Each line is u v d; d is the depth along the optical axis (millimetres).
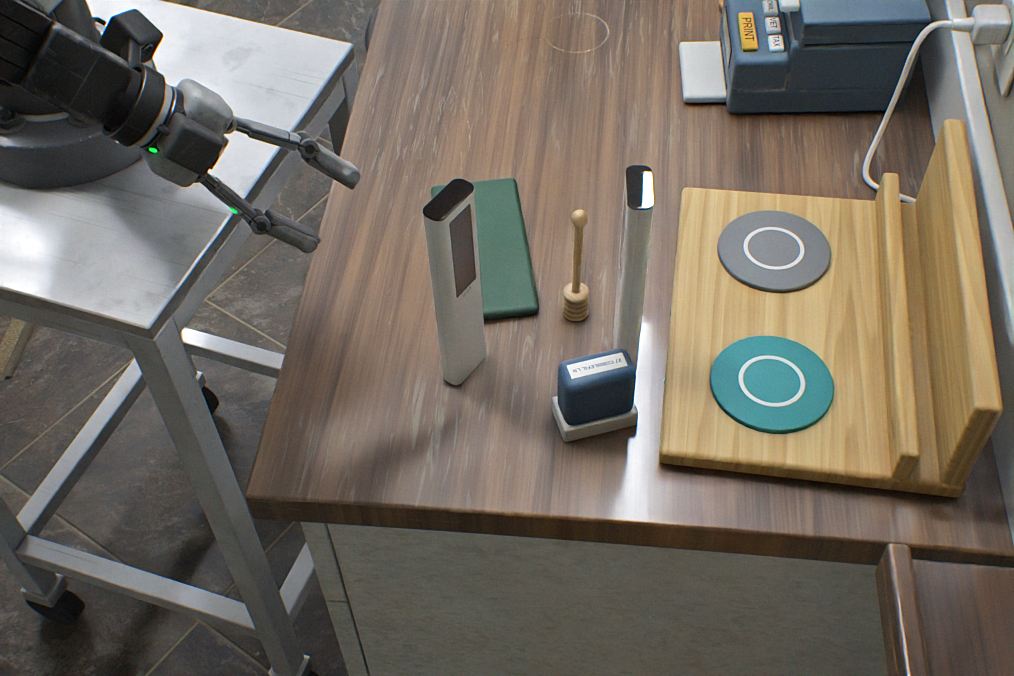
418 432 848
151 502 1710
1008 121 887
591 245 960
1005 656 585
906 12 976
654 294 925
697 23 1140
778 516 796
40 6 612
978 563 787
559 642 981
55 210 999
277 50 1129
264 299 1950
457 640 998
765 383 838
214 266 990
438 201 747
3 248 973
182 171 675
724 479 815
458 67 1111
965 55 976
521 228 961
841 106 1040
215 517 1150
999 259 836
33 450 1774
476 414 856
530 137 1046
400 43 1136
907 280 901
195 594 1389
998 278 833
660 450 813
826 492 807
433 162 1029
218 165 1030
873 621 892
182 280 946
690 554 844
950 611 600
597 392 803
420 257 958
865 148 1021
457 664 1036
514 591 918
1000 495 802
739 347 859
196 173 658
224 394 1828
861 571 836
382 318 918
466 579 910
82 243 974
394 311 922
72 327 959
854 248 924
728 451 808
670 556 849
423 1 1177
